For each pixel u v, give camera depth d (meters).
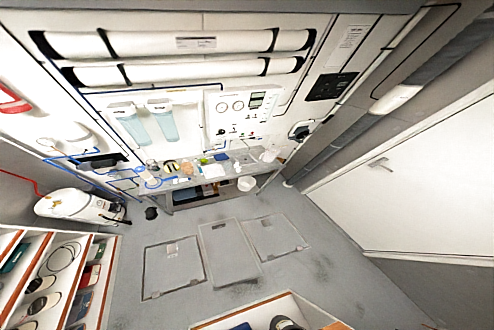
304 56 0.709
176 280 1.142
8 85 0.531
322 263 1.207
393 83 0.796
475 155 0.644
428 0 0.628
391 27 0.689
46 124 0.691
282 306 0.982
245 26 0.550
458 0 0.569
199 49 0.521
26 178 0.947
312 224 1.473
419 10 0.656
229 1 0.462
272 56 0.672
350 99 1.007
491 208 0.646
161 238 1.400
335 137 1.184
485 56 0.553
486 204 0.654
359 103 0.966
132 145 0.949
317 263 1.208
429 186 0.799
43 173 0.982
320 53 0.716
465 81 0.604
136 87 0.645
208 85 0.659
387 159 0.930
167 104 0.648
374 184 1.043
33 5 0.380
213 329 0.909
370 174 1.048
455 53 0.564
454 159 0.698
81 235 1.028
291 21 0.572
